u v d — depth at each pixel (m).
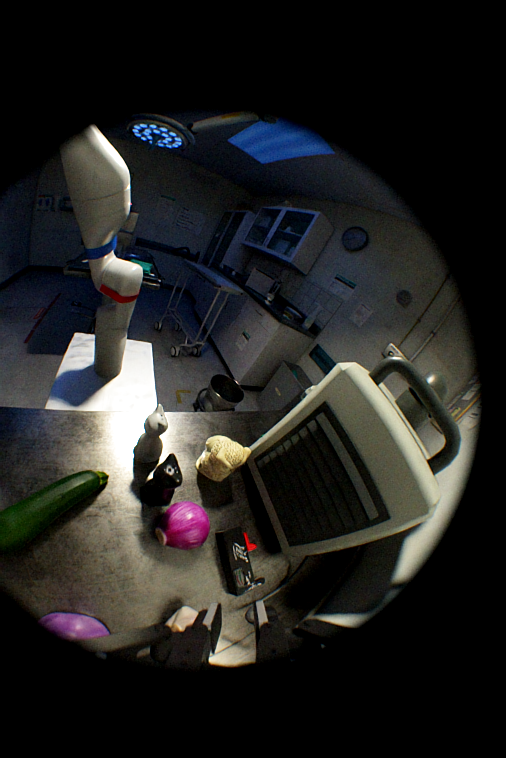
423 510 0.077
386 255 0.884
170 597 0.155
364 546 0.236
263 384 2.088
